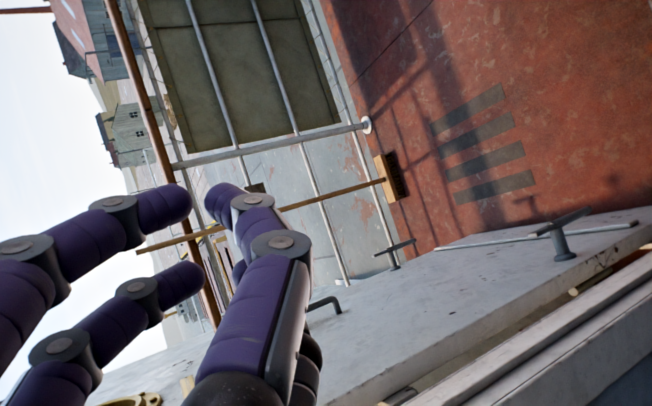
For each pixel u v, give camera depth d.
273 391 0.082
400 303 0.929
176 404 0.737
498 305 0.688
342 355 0.701
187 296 0.198
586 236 0.971
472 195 1.635
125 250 0.163
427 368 0.600
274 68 1.972
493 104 1.424
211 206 0.175
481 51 1.406
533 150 1.340
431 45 1.598
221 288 1.710
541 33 1.206
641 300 0.616
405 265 1.457
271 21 2.039
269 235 0.135
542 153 1.314
